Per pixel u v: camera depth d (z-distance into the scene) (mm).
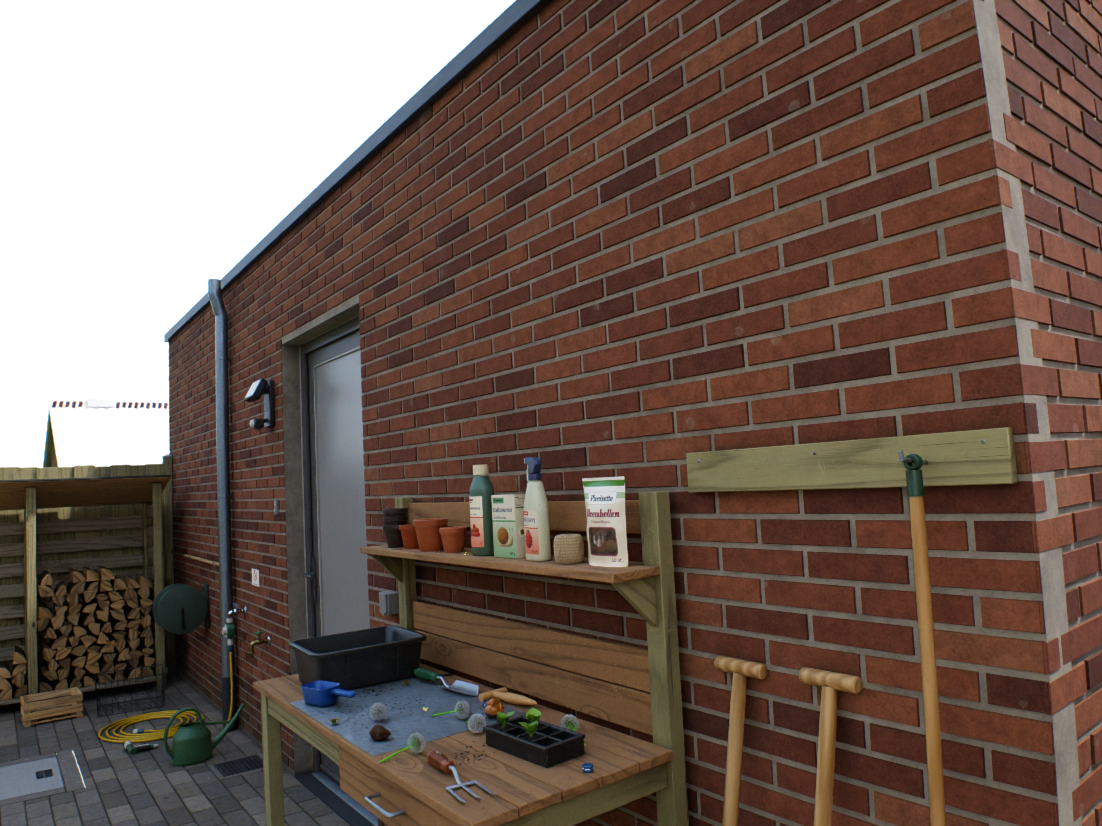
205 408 5585
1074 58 1567
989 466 1210
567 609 2117
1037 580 1168
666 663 1724
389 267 3068
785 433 1552
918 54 1333
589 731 1854
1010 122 1286
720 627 1687
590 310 2054
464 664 2484
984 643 1231
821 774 1400
